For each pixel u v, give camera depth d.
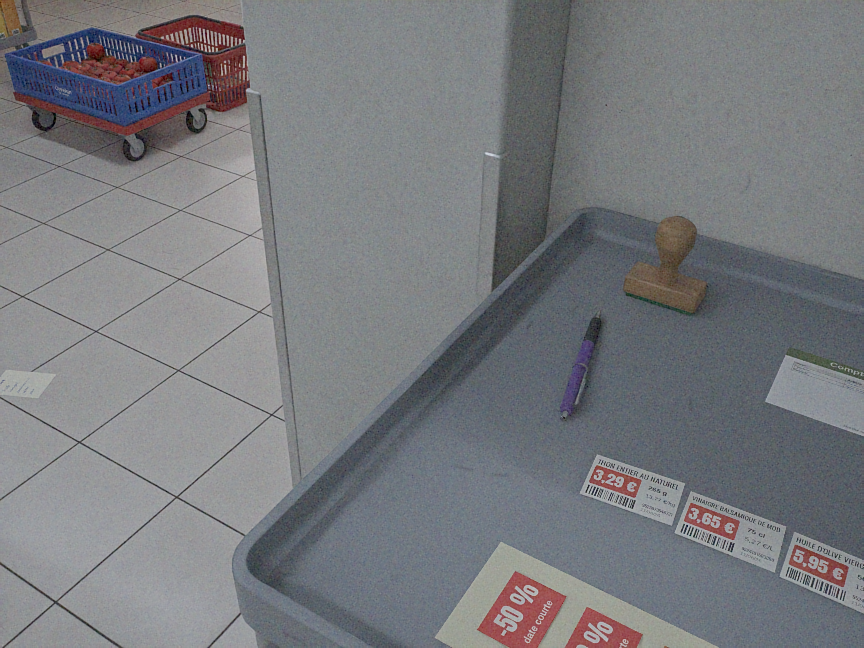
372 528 0.502
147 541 1.636
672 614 0.456
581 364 0.616
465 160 0.769
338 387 1.045
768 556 0.487
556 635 0.444
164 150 3.112
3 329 2.195
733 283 0.726
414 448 0.557
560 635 0.444
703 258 0.747
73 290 2.347
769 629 0.449
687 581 0.473
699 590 0.469
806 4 0.665
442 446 0.559
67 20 4.423
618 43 0.762
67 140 3.175
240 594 0.447
